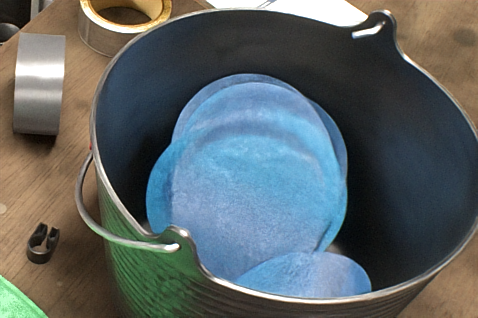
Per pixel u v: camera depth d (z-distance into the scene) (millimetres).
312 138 969
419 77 901
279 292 929
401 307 794
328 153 973
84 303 973
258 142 973
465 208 824
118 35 1191
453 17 1308
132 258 807
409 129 921
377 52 926
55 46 1060
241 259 979
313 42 955
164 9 1218
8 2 2690
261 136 971
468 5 1327
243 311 751
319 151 969
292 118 974
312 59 964
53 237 1023
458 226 819
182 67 959
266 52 970
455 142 868
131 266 820
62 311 966
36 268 999
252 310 745
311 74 972
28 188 1069
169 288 784
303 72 974
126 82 912
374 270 972
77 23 1259
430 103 896
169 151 983
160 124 987
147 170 1011
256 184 974
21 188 1069
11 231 1029
